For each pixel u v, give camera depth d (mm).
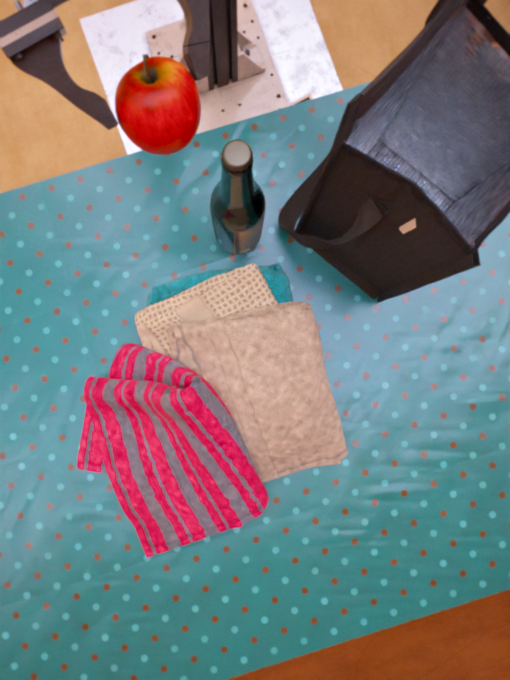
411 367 565
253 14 836
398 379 565
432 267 408
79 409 562
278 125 576
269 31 845
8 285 568
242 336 481
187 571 555
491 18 346
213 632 552
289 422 502
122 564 555
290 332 481
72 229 570
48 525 557
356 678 820
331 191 424
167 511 539
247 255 570
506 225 572
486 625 850
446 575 556
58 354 565
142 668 551
